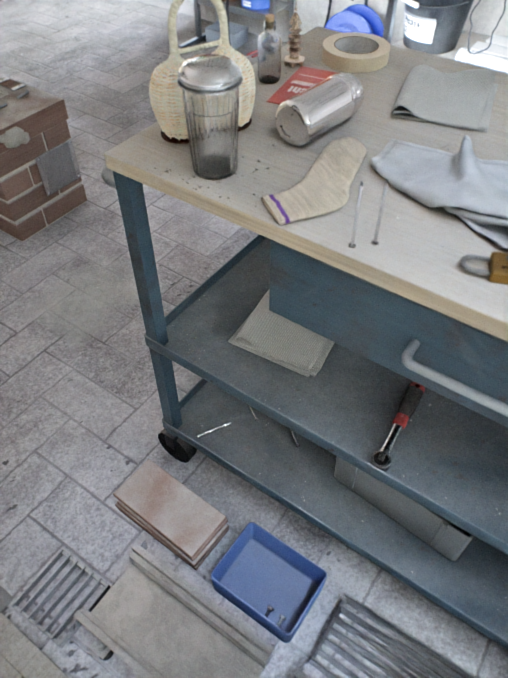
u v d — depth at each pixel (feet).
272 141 2.831
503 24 8.416
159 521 4.180
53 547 4.290
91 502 4.529
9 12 11.685
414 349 2.293
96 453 4.825
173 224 6.946
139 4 11.987
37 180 6.487
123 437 4.929
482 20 8.542
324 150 2.719
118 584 4.023
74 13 11.648
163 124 2.743
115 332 5.754
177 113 2.669
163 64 2.625
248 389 3.522
